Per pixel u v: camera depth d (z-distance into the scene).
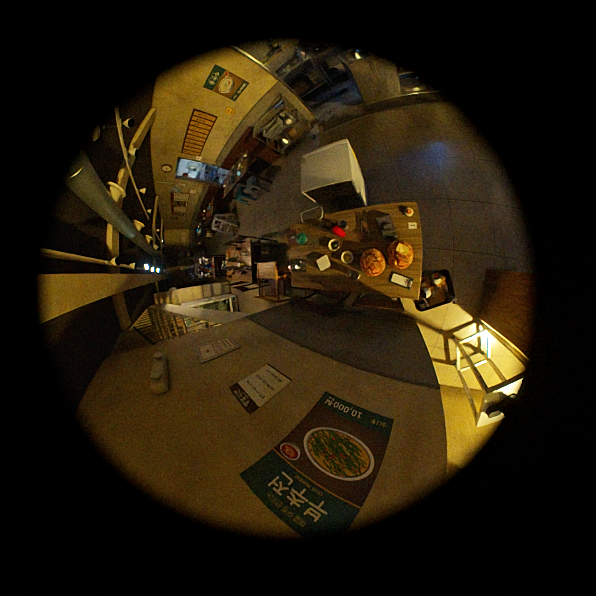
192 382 0.492
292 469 0.157
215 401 0.413
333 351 0.805
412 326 0.904
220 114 0.750
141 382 0.344
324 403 0.424
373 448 0.171
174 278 6.036
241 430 0.296
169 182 2.011
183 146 1.129
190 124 0.716
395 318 1.148
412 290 0.615
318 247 1.085
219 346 0.872
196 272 6.706
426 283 0.670
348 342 0.886
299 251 1.238
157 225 3.167
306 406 0.422
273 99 0.646
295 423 0.342
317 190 0.875
